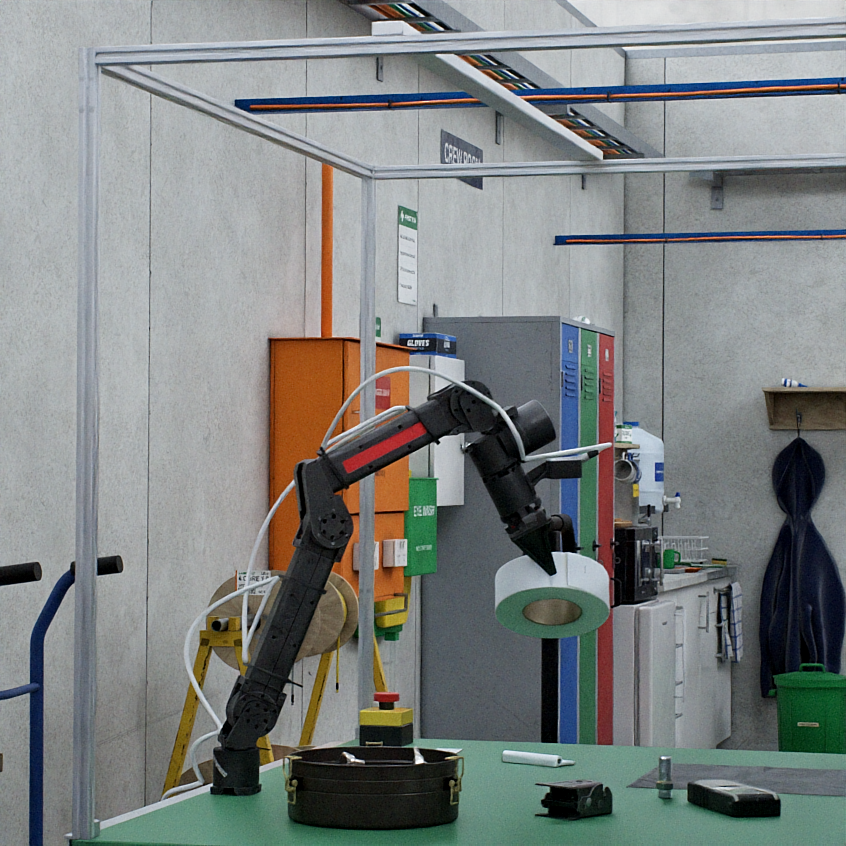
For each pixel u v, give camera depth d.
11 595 5.127
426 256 8.174
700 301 11.309
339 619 5.871
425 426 3.367
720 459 11.270
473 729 8.056
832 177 11.165
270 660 3.317
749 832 2.997
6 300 5.103
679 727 9.918
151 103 5.865
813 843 2.913
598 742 8.590
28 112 5.208
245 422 6.488
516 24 9.382
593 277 10.754
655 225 11.370
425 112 8.161
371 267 4.032
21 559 5.173
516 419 3.400
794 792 3.368
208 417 6.225
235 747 3.291
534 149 9.672
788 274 11.207
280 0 6.759
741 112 11.277
